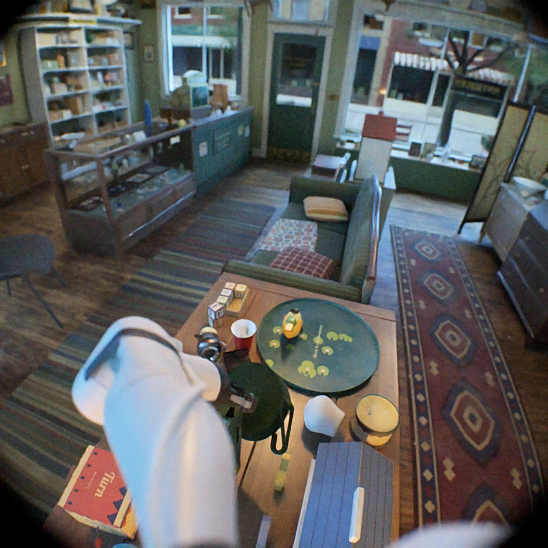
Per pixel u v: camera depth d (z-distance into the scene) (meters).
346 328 1.191
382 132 2.978
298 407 0.905
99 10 4.017
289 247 2.033
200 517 0.122
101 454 0.618
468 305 2.605
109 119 5.172
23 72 3.432
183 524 0.115
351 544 0.474
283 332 1.092
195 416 0.181
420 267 3.057
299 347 1.093
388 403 0.841
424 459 1.496
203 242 3.105
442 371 1.990
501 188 3.278
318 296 1.346
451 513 1.270
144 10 5.012
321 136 5.455
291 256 1.923
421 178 4.959
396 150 5.221
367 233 1.715
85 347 1.902
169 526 0.114
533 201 2.847
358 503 0.513
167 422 0.153
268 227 3.508
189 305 2.325
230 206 3.888
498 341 2.256
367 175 3.181
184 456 0.150
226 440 0.184
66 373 1.726
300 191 3.011
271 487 0.714
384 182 3.182
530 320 2.239
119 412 0.195
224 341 1.092
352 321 1.226
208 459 0.156
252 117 5.260
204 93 3.788
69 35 3.848
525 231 2.558
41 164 3.779
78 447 1.388
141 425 0.174
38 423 1.449
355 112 14.552
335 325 1.200
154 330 0.297
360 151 3.078
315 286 1.557
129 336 0.265
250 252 3.031
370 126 3.024
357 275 1.583
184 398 0.176
